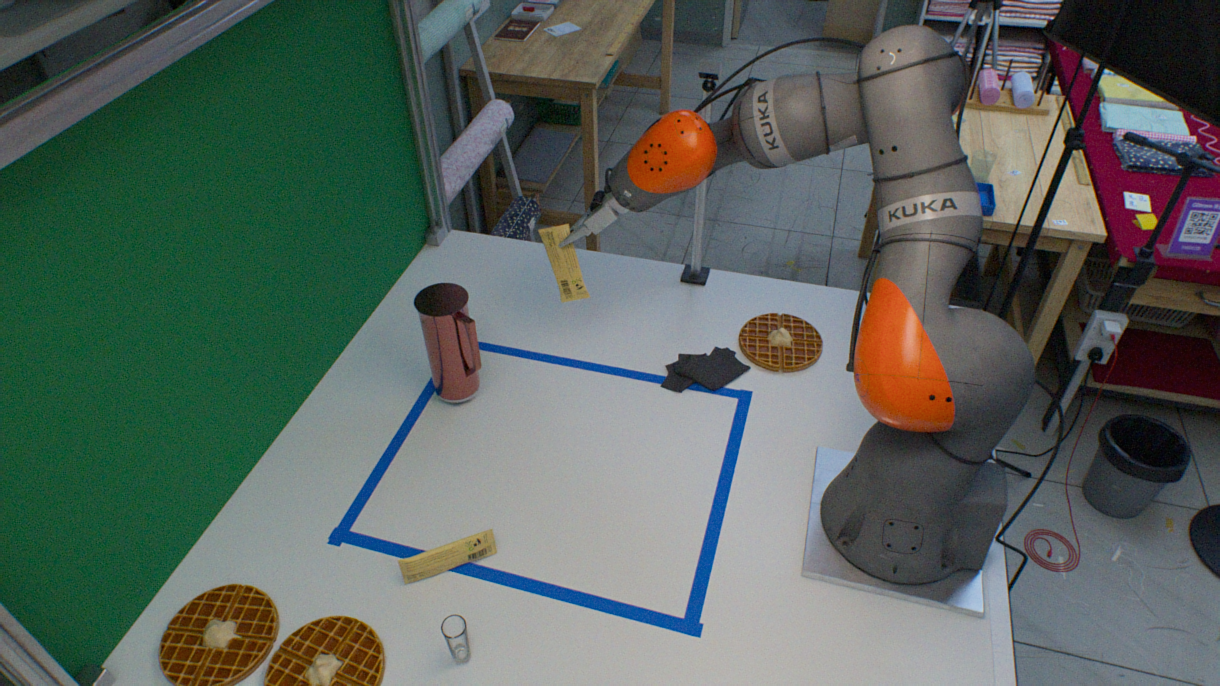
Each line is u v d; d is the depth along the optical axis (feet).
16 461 3.451
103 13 4.213
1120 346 8.921
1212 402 8.280
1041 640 7.202
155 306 4.052
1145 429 7.997
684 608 4.264
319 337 5.514
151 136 3.846
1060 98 9.487
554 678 4.004
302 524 4.732
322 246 5.363
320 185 5.224
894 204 3.738
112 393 3.885
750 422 5.223
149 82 3.781
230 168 4.399
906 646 4.075
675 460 5.008
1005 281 10.087
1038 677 6.959
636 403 5.377
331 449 5.154
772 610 4.242
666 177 4.505
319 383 5.605
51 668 3.653
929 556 4.192
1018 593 7.548
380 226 6.045
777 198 12.692
